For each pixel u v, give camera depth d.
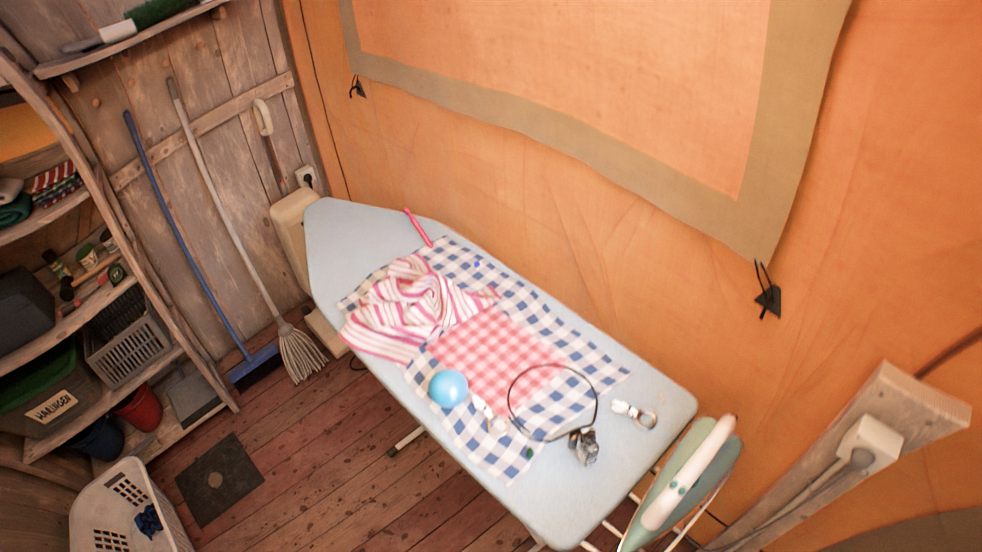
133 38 1.033
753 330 0.783
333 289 1.108
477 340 0.970
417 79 1.149
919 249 0.445
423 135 1.300
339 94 1.574
